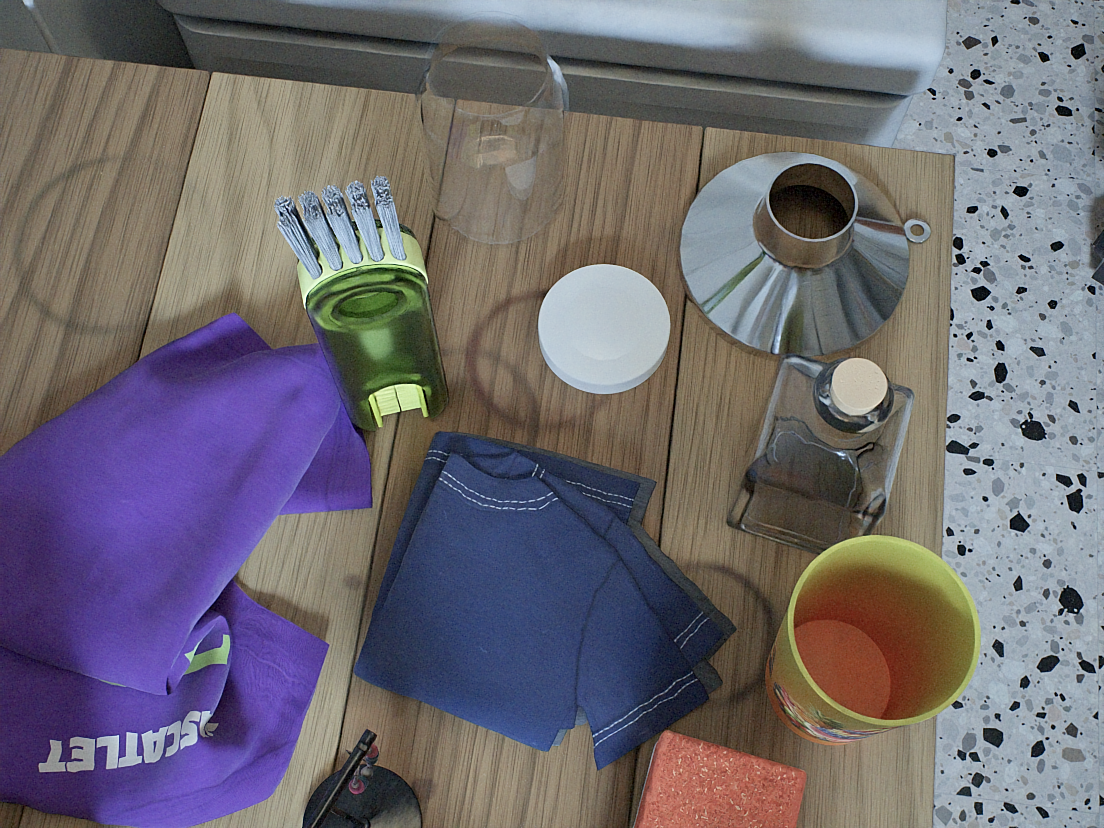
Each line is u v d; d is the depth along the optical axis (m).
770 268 0.742
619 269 0.765
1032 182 1.803
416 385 0.704
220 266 0.781
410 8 0.894
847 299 0.748
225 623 0.687
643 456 0.741
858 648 0.702
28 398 0.753
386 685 0.675
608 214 0.793
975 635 0.580
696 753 0.642
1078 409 1.692
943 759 1.546
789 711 0.656
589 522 0.707
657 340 0.750
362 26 0.918
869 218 0.762
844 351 0.756
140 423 0.718
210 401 0.722
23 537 0.705
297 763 0.685
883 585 0.643
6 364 0.760
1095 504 1.650
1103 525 1.641
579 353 0.747
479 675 0.677
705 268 0.762
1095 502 1.651
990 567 1.623
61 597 0.691
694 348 0.763
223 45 0.960
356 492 0.722
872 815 0.676
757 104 0.943
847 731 0.614
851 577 0.642
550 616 0.688
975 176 1.806
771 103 0.940
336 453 0.738
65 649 0.682
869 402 0.594
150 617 0.680
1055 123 1.835
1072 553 1.629
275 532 0.727
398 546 0.700
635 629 0.696
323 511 0.725
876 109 0.931
